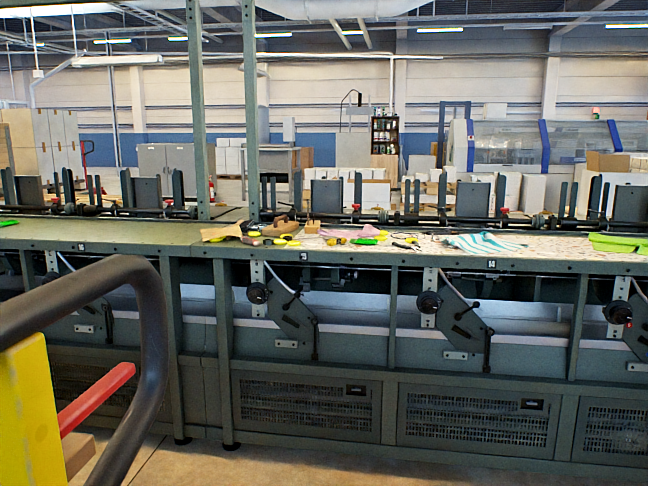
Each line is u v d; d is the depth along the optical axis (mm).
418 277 2663
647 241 1844
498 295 2614
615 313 1626
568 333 1834
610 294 1991
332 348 1891
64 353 2036
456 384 1783
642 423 1708
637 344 1701
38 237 1931
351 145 12352
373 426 1884
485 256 1635
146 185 2343
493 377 1767
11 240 1915
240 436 1988
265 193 2219
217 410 1995
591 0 11826
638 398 1685
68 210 2343
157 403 468
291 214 2171
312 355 1881
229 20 12867
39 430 309
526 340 1773
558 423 1762
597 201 2060
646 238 1913
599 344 1733
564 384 1717
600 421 1732
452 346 1819
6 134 4731
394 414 1857
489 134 7282
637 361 1717
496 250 1703
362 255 1696
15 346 290
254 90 2062
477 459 1840
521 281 2443
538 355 1770
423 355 1836
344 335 1883
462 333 1784
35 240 1898
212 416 2006
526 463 1811
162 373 479
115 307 2092
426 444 1865
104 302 2016
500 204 2128
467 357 1810
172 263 1874
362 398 1863
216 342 1966
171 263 1866
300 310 1880
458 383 1781
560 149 6990
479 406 1794
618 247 1747
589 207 2105
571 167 7007
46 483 316
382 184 3649
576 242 1836
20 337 293
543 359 1768
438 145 11559
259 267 1840
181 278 2899
